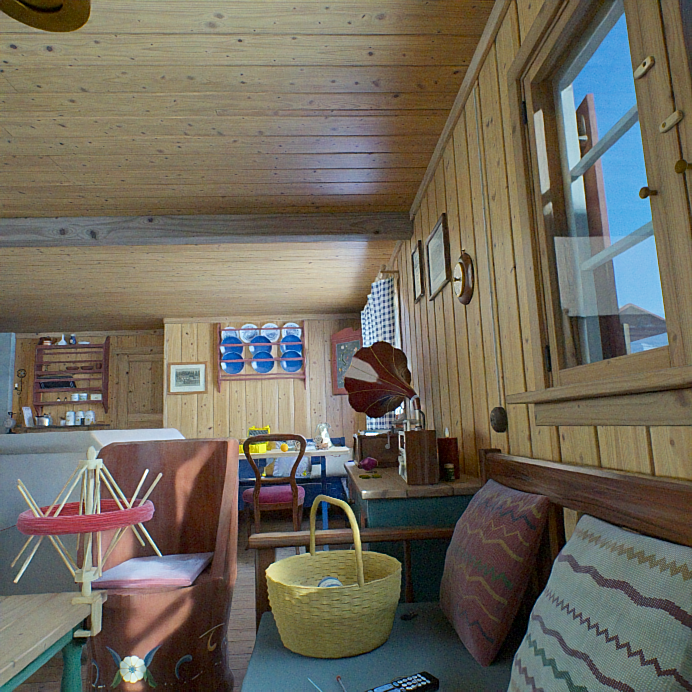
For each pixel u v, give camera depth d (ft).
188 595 5.627
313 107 6.776
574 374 3.937
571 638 2.453
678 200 2.746
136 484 7.028
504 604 3.714
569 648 2.428
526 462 4.222
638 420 3.075
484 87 5.763
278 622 4.034
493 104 5.494
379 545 5.451
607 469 3.212
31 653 3.682
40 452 7.843
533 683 2.556
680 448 2.790
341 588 3.785
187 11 5.145
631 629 2.204
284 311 18.646
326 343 19.154
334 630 3.794
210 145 7.579
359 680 3.504
